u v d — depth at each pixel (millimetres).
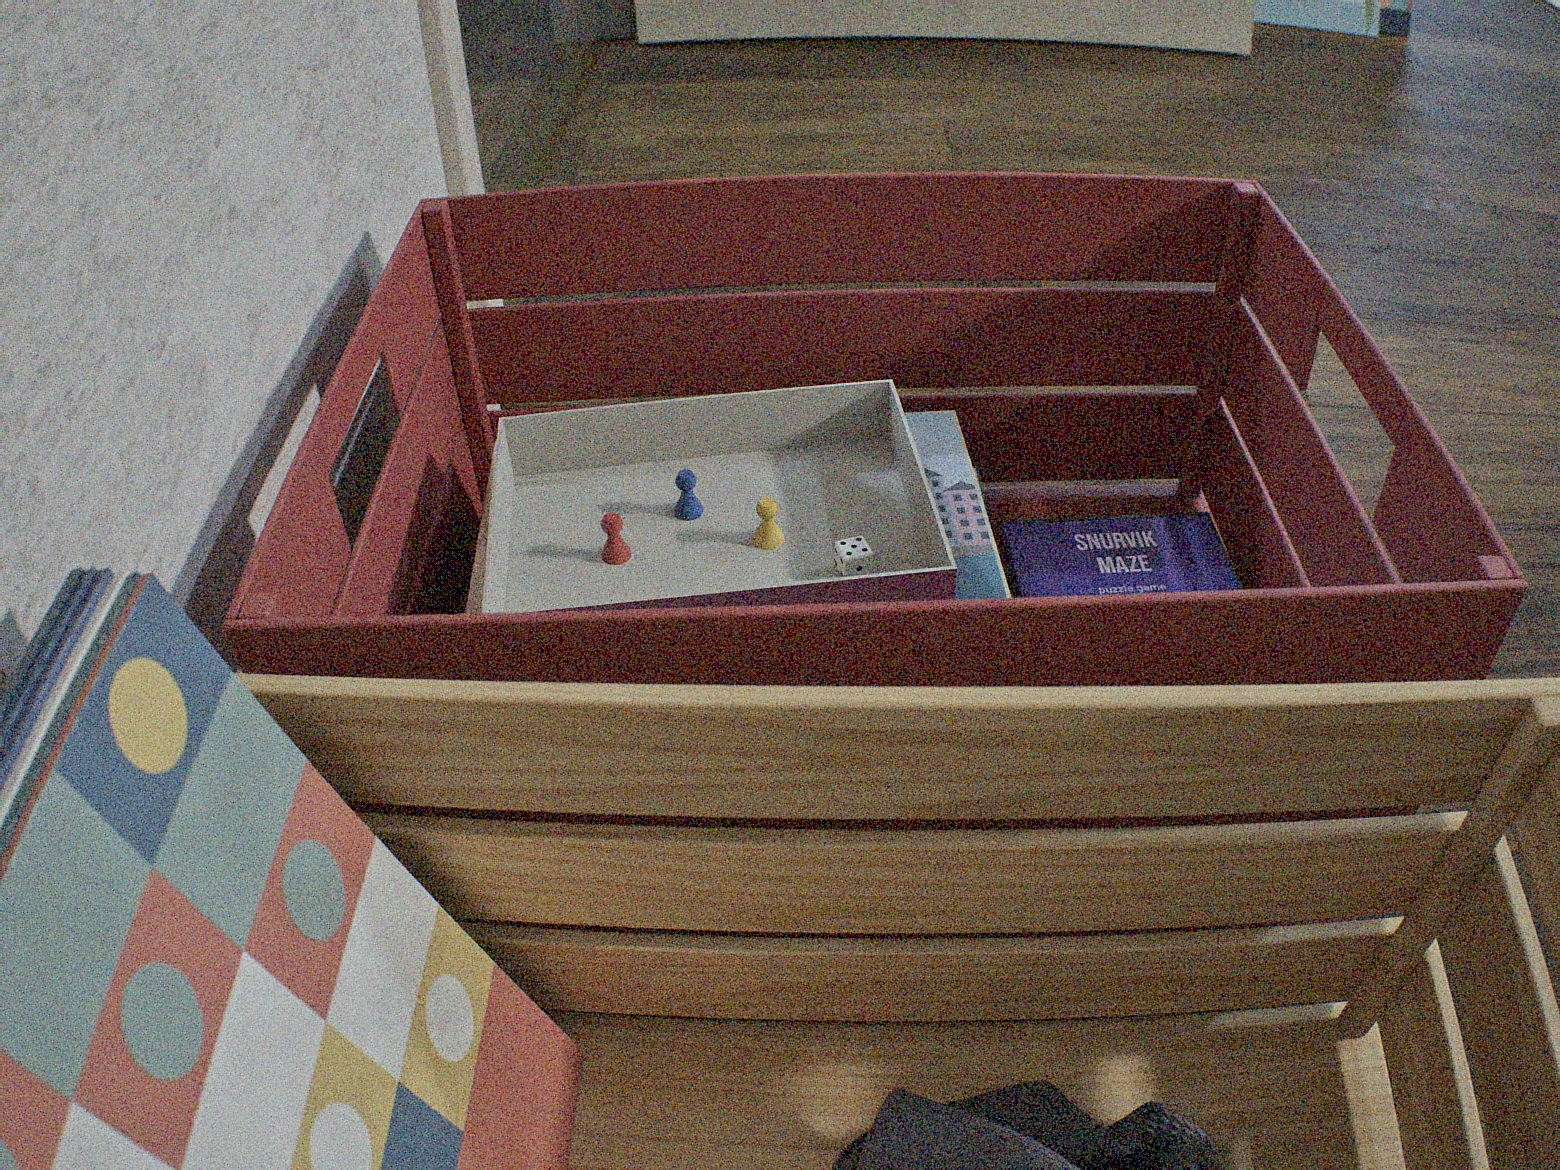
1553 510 861
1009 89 1510
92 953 293
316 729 422
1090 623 432
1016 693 397
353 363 577
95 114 405
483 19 1866
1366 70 1632
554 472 713
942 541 596
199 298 509
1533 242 1214
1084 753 407
